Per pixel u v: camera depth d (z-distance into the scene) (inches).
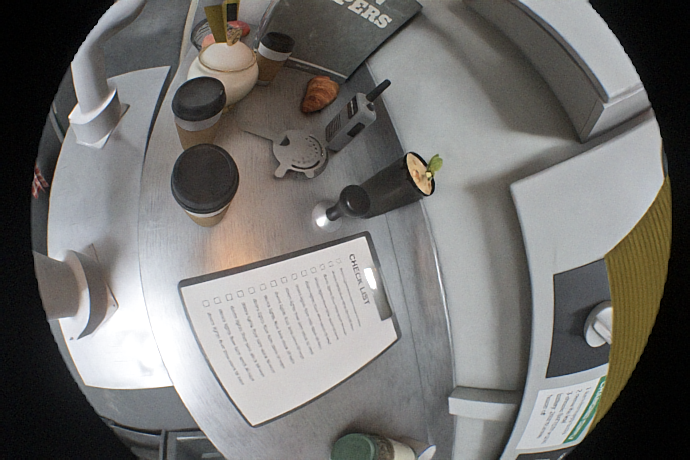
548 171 5.15
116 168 6.92
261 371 7.28
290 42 9.55
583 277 3.75
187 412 16.76
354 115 11.51
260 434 5.45
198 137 6.68
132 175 7.98
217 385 5.72
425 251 13.43
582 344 2.91
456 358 11.48
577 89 2.82
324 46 13.12
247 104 11.16
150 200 6.36
